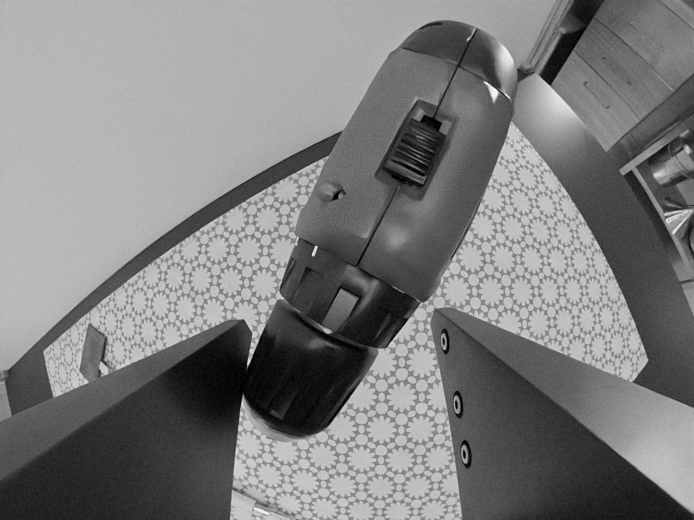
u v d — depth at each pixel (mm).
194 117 237
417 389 294
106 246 306
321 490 269
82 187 210
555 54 955
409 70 75
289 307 94
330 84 291
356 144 78
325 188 82
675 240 795
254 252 349
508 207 336
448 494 254
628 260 299
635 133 1016
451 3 227
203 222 367
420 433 280
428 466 268
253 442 291
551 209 330
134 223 310
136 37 132
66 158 172
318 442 287
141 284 353
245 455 287
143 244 357
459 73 71
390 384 298
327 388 80
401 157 70
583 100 914
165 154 254
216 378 72
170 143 246
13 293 229
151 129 216
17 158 132
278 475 278
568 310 295
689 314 257
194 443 53
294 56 232
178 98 206
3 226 161
